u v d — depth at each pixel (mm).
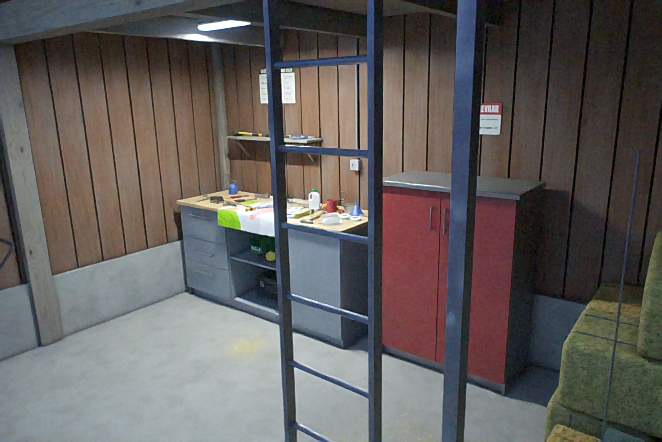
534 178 3137
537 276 3250
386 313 3410
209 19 3273
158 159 4365
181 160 4536
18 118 3385
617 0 2680
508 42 3065
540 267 3226
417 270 3185
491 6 2899
